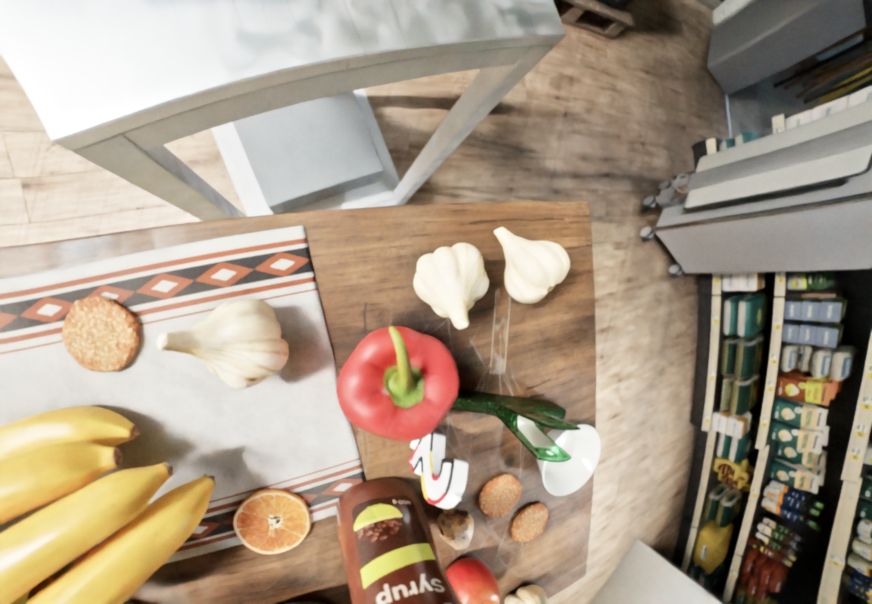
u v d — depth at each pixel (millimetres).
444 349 188
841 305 1090
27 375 151
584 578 1695
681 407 1836
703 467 1859
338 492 233
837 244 853
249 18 178
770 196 954
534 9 255
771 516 1718
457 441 269
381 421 168
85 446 137
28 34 137
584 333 311
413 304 241
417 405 179
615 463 1628
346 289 222
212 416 196
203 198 329
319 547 233
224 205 409
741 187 992
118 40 152
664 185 1478
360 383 168
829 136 766
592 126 1316
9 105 621
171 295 181
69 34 143
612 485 1649
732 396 1605
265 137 661
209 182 830
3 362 146
